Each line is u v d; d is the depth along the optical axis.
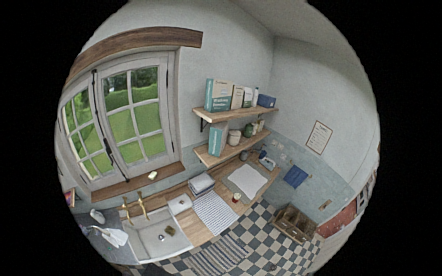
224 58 0.647
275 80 1.111
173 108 0.722
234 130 0.963
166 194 0.916
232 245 1.040
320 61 0.487
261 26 0.591
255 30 0.601
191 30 0.375
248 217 1.498
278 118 1.270
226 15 0.386
